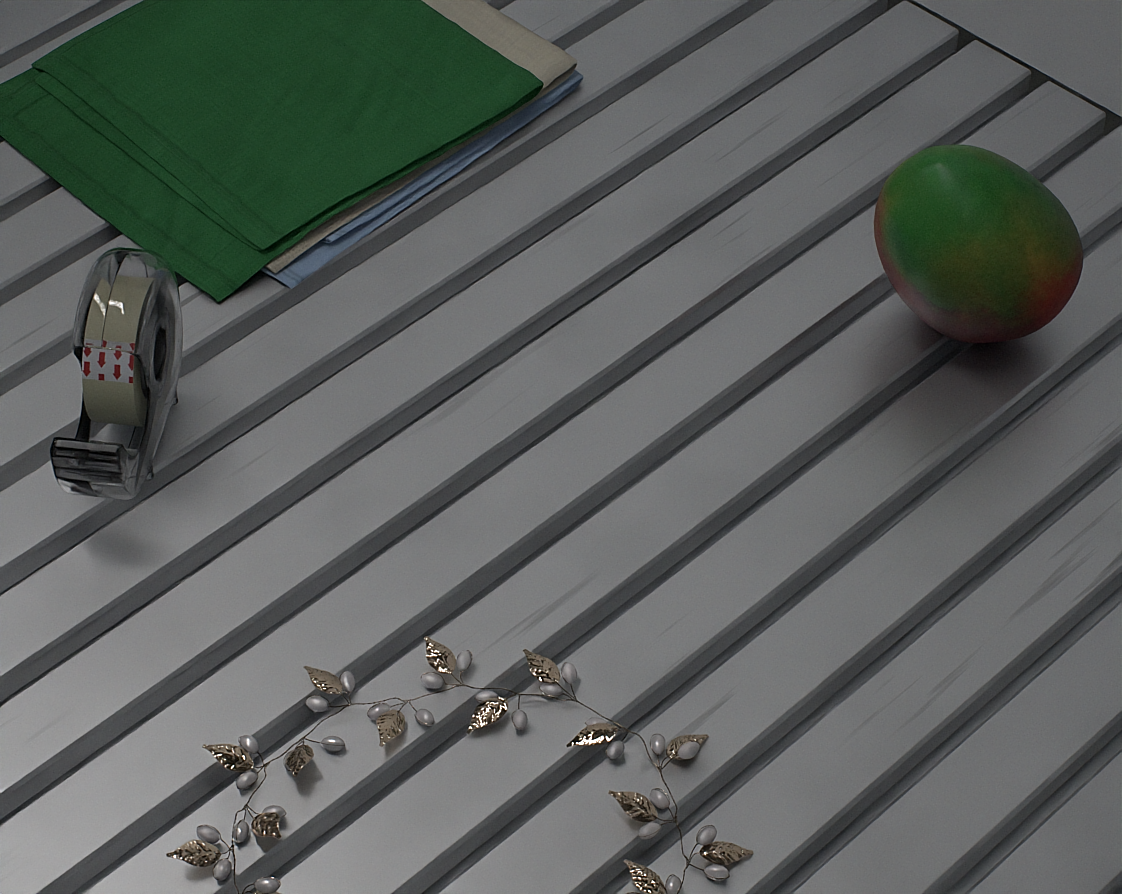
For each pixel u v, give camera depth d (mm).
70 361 1061
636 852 910
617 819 911
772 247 1111
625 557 993
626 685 951
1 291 1092
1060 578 988
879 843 906
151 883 892
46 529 999
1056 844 906
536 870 897
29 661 957
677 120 1167
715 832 899
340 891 890
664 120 1166
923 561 993
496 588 982
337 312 1081
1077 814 915
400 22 1191
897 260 1034
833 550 1000
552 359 1064
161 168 1129
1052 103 1177
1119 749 949
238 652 975
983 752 932
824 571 1005
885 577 987
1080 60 1170
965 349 1071
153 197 1120
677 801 917
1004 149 1155
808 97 1178
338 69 1168
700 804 928
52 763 927
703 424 1053
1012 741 936
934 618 990
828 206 1129
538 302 1087
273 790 918
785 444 1033
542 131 1163
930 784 923
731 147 1154
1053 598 981
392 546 997
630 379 1057
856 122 1167
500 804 915
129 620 970
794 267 1102
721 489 1017
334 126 1141
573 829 908
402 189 1127
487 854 901
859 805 922
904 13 1220
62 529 1000
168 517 1004
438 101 1153
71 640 968
